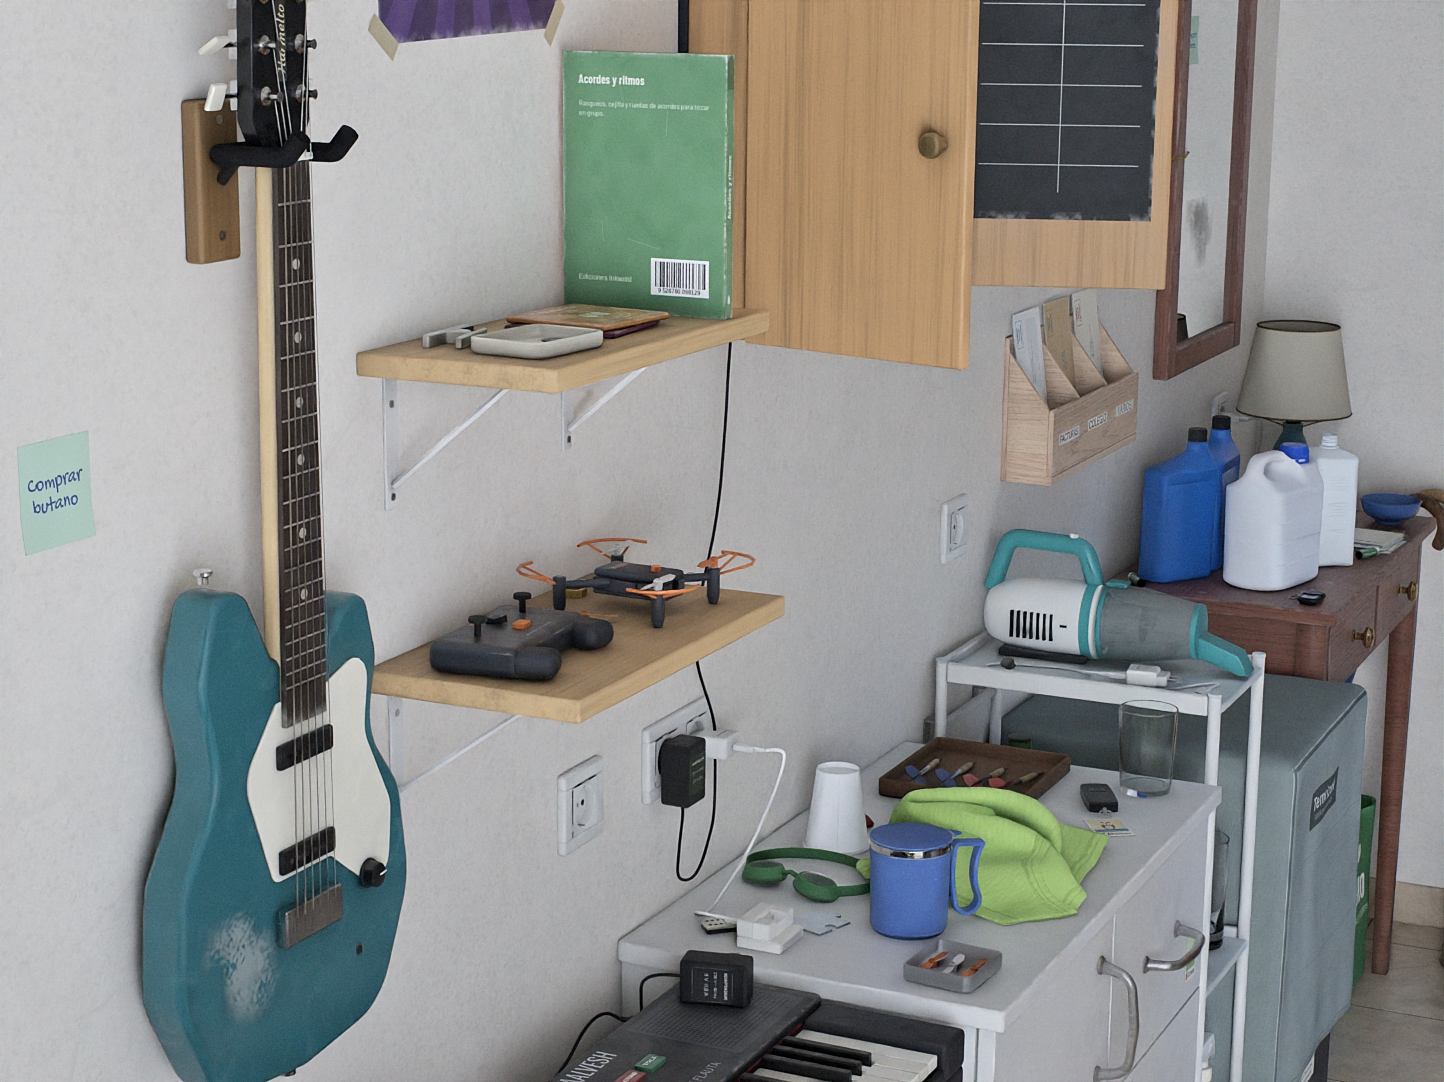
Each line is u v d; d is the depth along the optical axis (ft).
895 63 8.210
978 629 12.063
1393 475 16.133
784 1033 8.237
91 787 6.335
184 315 6.476
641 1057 7.988
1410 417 16.022
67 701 6.220
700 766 9.106
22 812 6.114
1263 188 15.976
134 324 6.304
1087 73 10.128
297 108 6.397
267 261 6.359
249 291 6.710
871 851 9.022
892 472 10.889
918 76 8.164
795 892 9.458
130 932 6.532
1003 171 10.237
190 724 6.335
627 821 8.984
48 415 6.054
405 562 7.521
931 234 8.228
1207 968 11.436
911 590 11.229
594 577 8.059
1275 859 11.751
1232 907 11.886
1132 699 11.042
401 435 7.433
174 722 6.355
